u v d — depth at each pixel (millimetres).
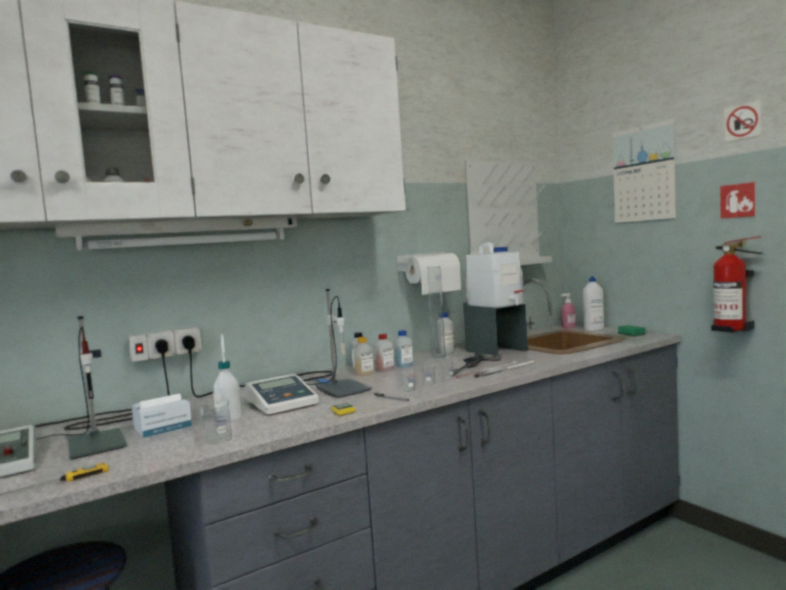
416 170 2376
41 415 1669
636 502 2300
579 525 2105
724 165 2174
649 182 2439
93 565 1386
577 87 2715
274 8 2007
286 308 2080
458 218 2512
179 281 1868
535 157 2763
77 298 1707
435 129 2421
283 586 1454
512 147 2676
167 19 1556
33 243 1640
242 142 1685
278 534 1425
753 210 2099
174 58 1570
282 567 1450
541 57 2757
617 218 2594
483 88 2561
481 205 2563
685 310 2371
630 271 2576
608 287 2687
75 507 1728
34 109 1396
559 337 2627
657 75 2365
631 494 2278
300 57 1775
